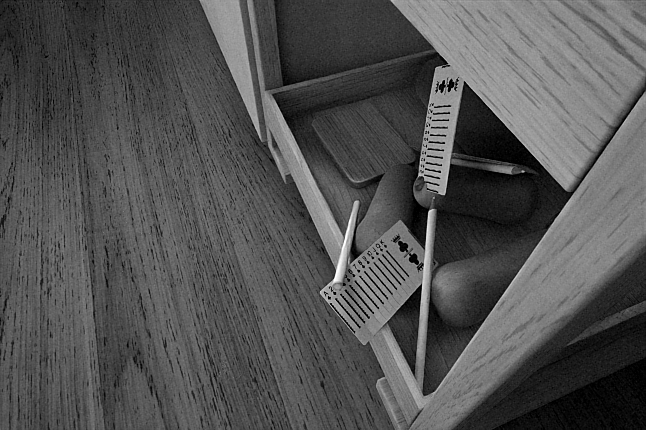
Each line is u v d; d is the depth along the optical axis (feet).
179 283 1.967
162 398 1.682
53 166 2.380
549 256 0.471
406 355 1.328
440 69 1.382
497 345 0.632
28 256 2.052
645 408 1.651
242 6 1.604
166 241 2.096
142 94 2.726
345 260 1.237
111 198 2.250
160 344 1.805
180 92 2.735
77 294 1.938
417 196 1.454
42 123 2.578
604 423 1.622
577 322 0.503
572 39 0.364
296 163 1.618
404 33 1.957
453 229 1.594
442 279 1.287
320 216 1.503
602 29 0.336
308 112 1.948
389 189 1.494
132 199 2.246
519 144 1.582
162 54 2.967
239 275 1.988
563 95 0.390
